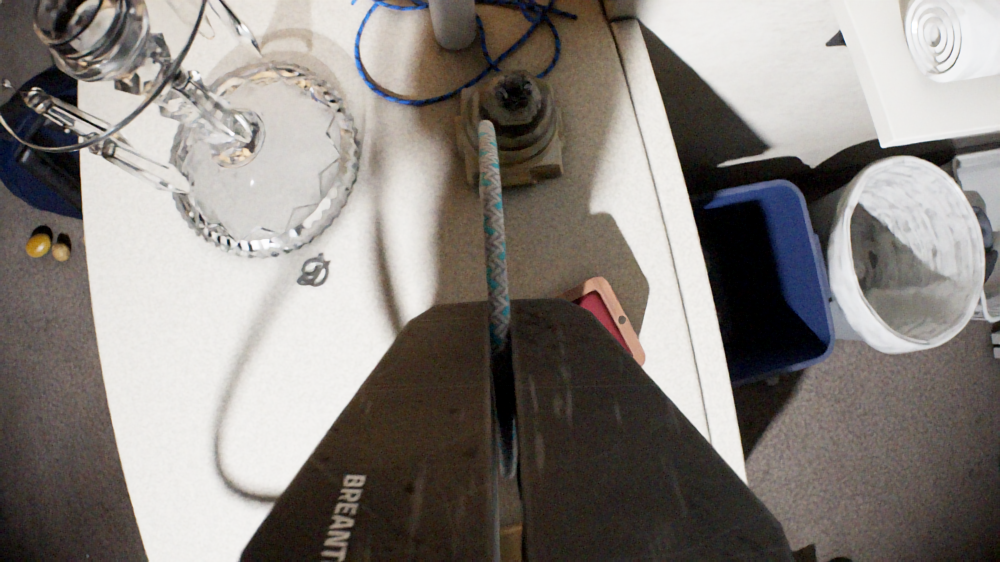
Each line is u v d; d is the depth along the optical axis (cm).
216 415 38.0
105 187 38.8
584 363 10.5
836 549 128.4
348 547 7.6
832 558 128.3
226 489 37.7
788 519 128.8
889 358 131.5
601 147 39.5
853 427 130.3
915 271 112.6
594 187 39.3
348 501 8.2
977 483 129.8
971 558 128.5
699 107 64.7
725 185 120.8
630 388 10.0
